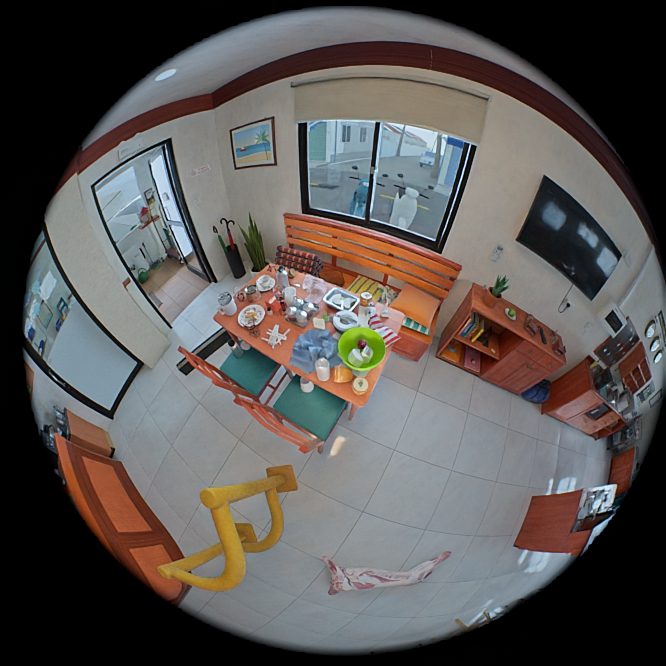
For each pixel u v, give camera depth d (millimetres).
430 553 849
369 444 1498
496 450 1395
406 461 1410
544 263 964
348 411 1661
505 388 1683
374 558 868
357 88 646
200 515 906
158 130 539
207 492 417
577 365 1187
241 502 1093
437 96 521
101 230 631
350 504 1190
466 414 1642
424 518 1087
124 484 650
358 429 1571
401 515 1122
